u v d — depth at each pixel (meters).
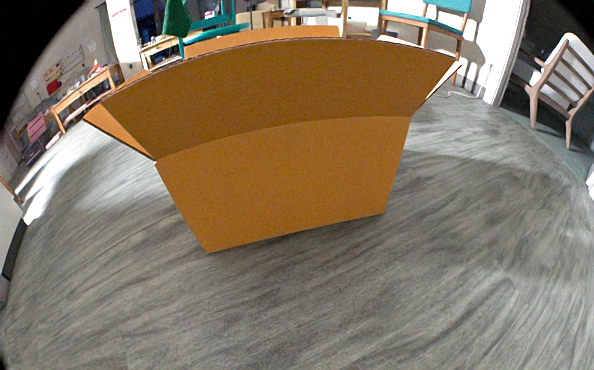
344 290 0.384
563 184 0.665
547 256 0.429
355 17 1.638
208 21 0.748
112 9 0.699
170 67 0.115
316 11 0.894
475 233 0.459
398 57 0.167
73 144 0.912
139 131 0.167
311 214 0.416
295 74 0.176
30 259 0.360
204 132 0.221
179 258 0.407
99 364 0.261
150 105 0.143
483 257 0.424
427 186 0.536
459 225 0.470
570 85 0.646
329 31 0.371
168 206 0.484
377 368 0.313
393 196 0.509
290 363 0.316
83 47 1.441
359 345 0.333
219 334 0.333
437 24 0.752
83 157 0.724
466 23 0.776
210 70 0.138
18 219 0.382
